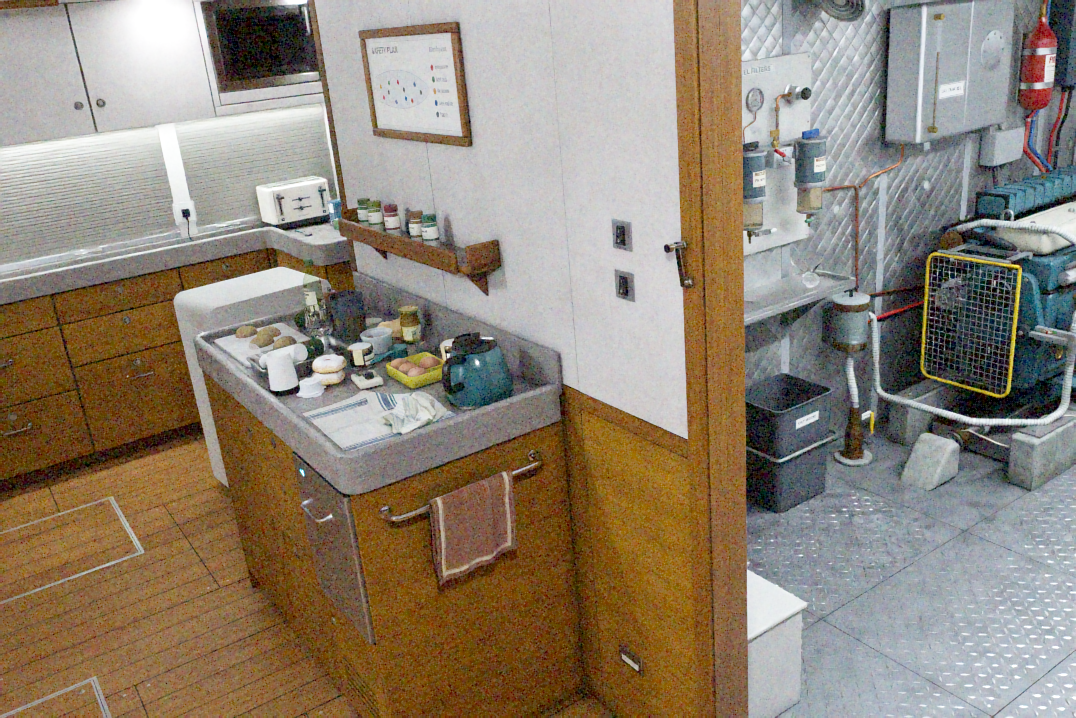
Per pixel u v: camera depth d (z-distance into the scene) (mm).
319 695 2723
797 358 3673
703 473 1924
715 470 1929
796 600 2428
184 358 4478
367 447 2048
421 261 2504
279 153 4677
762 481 3447
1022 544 3119
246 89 4339
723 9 1641
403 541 2165
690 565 2066
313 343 2715
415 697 2298
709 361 1839
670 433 1997
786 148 3131
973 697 2480
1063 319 3477
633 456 2136
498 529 2231
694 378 1867
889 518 3342
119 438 4395
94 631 3126
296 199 4559
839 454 3797
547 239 2190
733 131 1726
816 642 2744
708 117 1682
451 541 2162
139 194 4352
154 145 4338
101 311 4215
